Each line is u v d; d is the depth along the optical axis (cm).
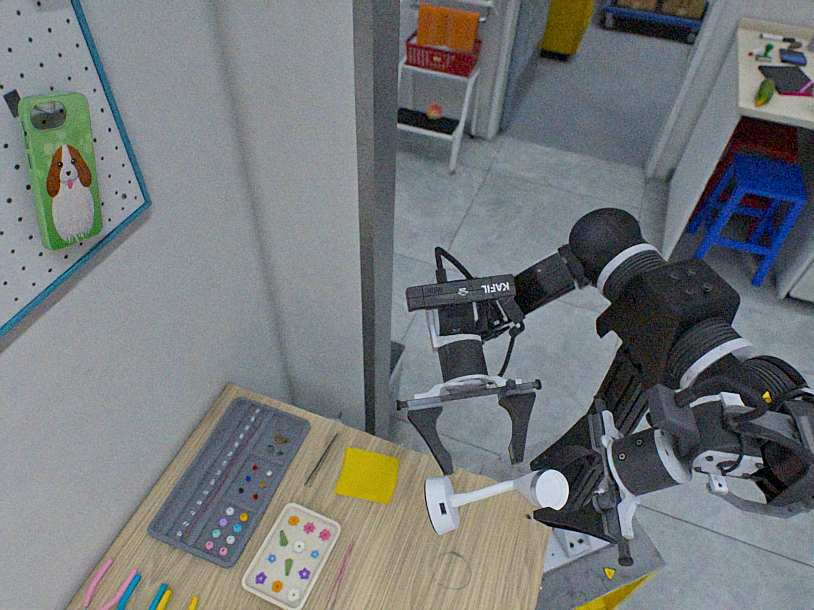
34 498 78.1
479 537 100.6
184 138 85.4
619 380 91.6
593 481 114.2
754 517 183.9
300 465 108.5
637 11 422.6
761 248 243.5
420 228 273.8
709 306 74.0
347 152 92.7
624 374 89.9
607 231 87.0
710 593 167.9
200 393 111.5
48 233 61.8
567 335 232.3
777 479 54.0
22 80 57.2
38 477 77.7
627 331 82.5
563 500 61.9
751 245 243.9
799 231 250.0
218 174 96.0
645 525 180.8
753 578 171.2
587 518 55.7
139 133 76.6
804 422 48.7
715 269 262.0
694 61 262.4
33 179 58.9
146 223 83.0
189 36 80.1
